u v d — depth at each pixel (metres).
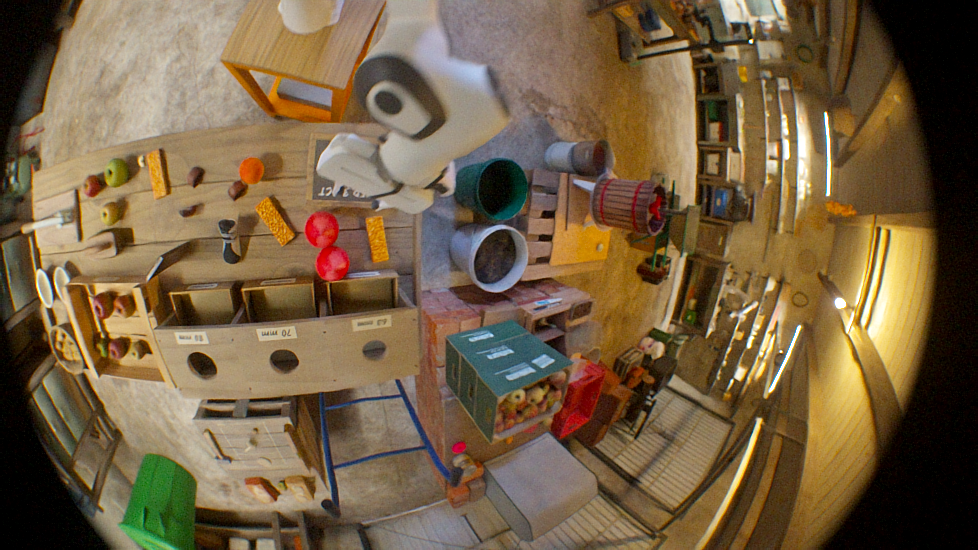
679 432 2.965
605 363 3.125
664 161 2.889
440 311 1.413
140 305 0.331
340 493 1.679
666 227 2.374
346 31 0.568
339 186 0.421
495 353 1.151
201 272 0.486
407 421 1.841
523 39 1.631
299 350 0.511
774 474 0.842
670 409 3.530
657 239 2.450
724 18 2.256
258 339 0.462
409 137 0.288
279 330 0.484
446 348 1.287
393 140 0.335
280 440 0.964
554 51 1.774
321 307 0.595
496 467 1.490
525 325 1.463
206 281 0.495
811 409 0.763
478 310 1.453
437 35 0.278
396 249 0.732
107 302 0.289
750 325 3.055
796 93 1.825
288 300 0.599
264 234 0.568
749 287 3.003
